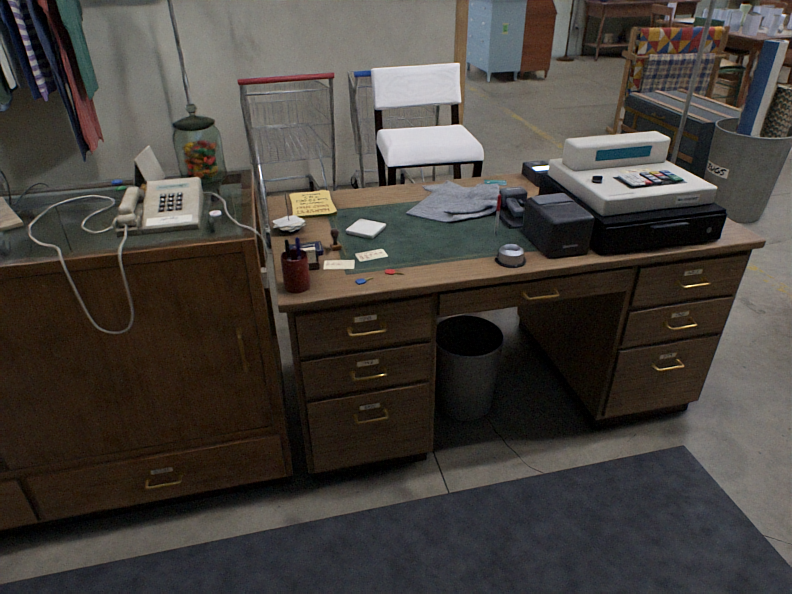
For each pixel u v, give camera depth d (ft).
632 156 6.145
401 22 12.464
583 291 5.688
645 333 6.200
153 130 12.458
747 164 11.265
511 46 23.209
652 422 7.107
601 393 6.625
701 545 5.657
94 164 12.544
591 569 5.458
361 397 5.748
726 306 6.270
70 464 5.407
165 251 4.533
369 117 13.378
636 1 26.663
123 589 5.352
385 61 12.810
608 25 28.265
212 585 5.373
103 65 11.608
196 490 5.896
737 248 5.824
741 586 5.297
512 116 19.223
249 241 4.650
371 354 5.492
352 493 6.259
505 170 14.810
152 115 12.298
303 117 13.037
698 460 6.586
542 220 5.536
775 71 10.545
